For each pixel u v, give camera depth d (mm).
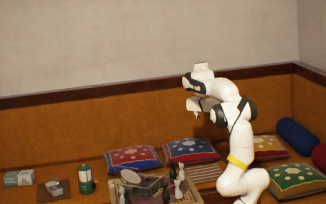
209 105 2663
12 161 3723
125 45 3756
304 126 3803
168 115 3833
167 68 3855
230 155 2184
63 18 3629
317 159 3189
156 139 3867
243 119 2171
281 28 3926
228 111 2173
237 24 3858
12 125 3652
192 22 3796
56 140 3738
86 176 3199
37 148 3729
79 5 3624
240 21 3856
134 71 3818
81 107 3707
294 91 3918
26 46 3635
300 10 3842
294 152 3588
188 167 3515
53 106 3672
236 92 2232
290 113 4007
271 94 3934
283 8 3886
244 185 2181
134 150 3615
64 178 3510
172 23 3772
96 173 3551
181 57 3851
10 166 3731
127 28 3726
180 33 3802
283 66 3912
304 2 3748
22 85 3702
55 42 3663
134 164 3453
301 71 3776
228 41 3881
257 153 3425
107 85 3719
